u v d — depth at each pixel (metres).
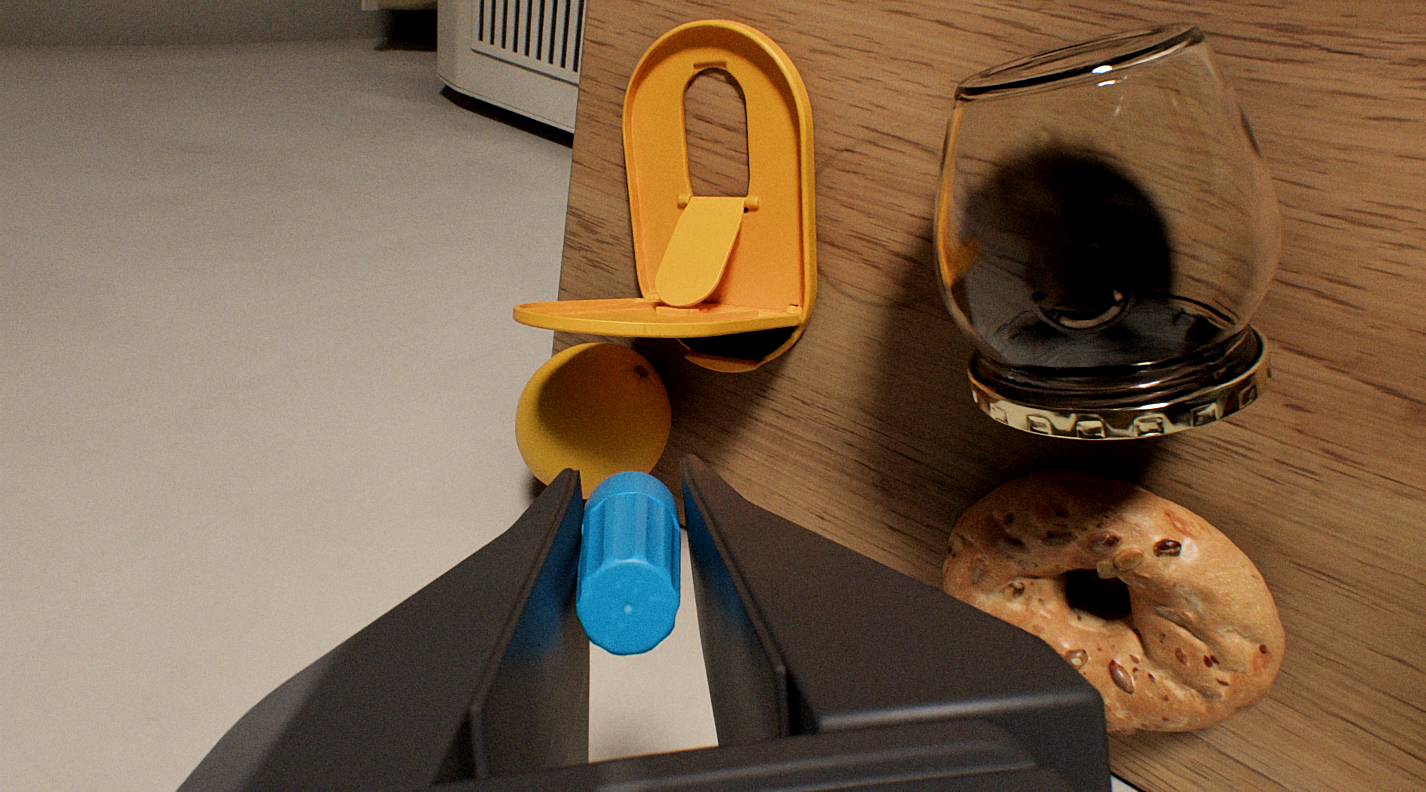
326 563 0.333
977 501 0.285
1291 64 0.218
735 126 0.301
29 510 0.337
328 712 0.068
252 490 0.362
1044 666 0.064
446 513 0.367
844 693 0.063
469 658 0.074
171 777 0.256
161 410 0.399
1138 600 0.260
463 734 0.065
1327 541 0.247
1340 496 0.242
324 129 0.791
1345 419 0.236
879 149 0.277
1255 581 0.245
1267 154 0.226
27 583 0.308
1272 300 0.235
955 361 0.286
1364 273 0.224
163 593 0.311
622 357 0.327
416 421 0.421
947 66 0.258
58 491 0.347
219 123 0.756
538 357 0.493
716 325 0.248
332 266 0.553
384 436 0.406
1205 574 0.242
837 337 0.306
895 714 0.060
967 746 0.056
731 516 0.104
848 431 0.316
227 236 0.566
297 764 0.062
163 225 0.565
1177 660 0.253
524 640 0.083
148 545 0.329
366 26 1.140
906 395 0.299
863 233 0.288
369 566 0.335
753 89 0.290
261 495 0.360
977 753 0.056
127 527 0.335
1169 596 0.247
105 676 0.281
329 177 0.688
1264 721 0.273
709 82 0.301
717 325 0.249
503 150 0.828
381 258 0.575
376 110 0.871
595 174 0.341
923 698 0.061
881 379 0.302
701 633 0.123
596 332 0.235
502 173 0.768
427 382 0.452
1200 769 0.288
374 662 0.075
